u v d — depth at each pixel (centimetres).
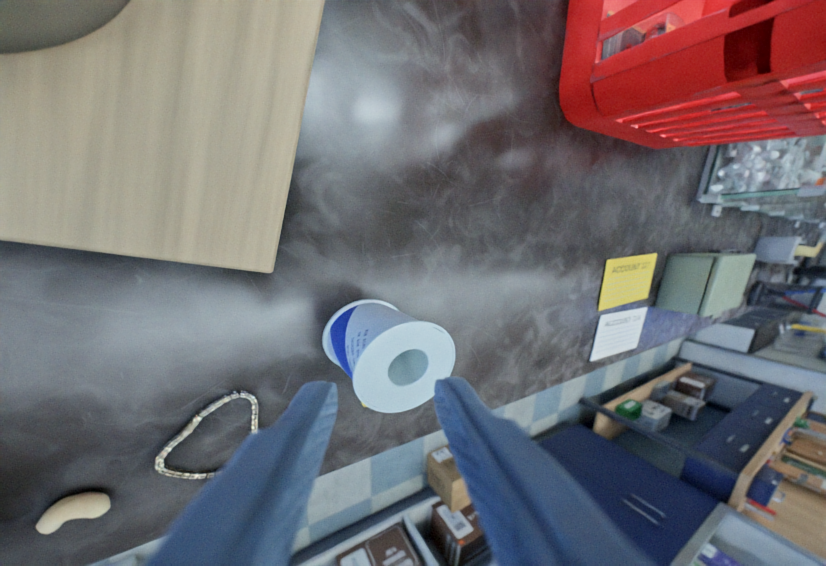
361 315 17.7
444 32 18.3
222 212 13.7
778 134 26.7
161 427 16.0
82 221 11.5
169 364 15.4
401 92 17.9
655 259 40.6
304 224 17.0
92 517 14.6
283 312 17.7
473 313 25.8
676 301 42.5
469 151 21.4
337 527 137.0
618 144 30.2
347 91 16.4
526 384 32.8
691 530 138.4
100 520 15.6
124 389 14.7
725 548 153.2
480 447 6.2
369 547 131.0
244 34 12.5
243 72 12.8
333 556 127.2
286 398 19.1
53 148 10.7
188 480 17.4
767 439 180.5
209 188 13.2
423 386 16.5
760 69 15.4
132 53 11.1
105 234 11.9
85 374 13.9
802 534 159.5
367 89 16.9
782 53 14.4
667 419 243.0
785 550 135.1
